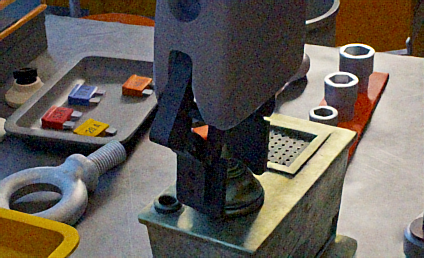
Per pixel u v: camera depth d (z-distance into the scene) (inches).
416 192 29.68
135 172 31.34
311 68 38.30
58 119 33.89
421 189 29.83
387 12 60.68
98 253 27.29
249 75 19.17
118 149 30.60
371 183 30.25
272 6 19.04
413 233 25.84
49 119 33.87
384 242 27.32
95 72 38.12
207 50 18.19
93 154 30.26
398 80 37.04
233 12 17.86
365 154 31.92
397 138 32.85
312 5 52.59
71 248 25.24
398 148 32.22
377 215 28.59
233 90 18.85
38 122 34.33
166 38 18.64
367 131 33.37
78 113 34.56
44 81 38.02
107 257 27.10
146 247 27.49
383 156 31.76
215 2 17.71
